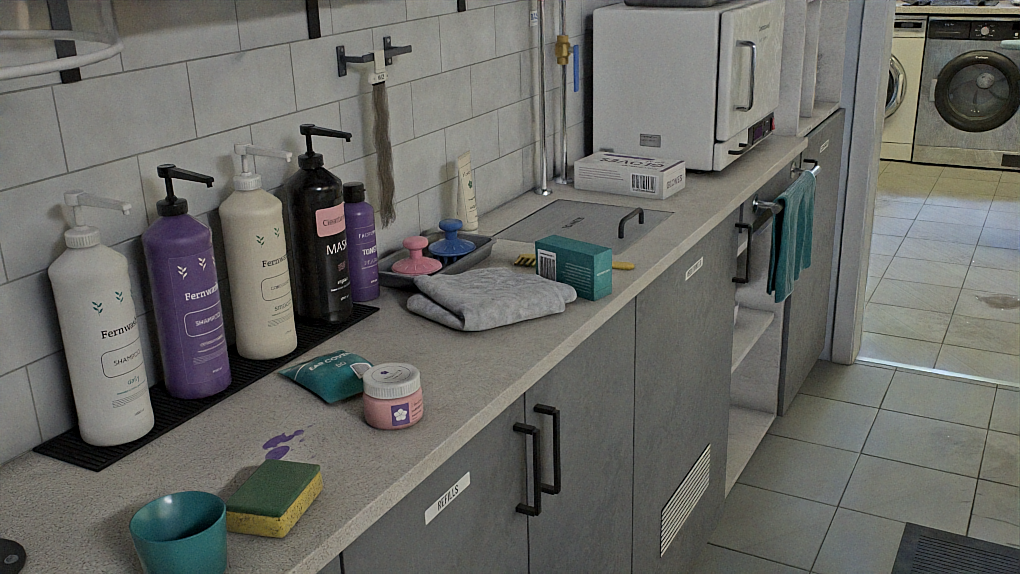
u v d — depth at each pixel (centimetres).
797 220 237.1
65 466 112.3
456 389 127.4
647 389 179.5
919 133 586.7
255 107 140.2
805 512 257.9
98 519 102.1
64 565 94.9
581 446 155.5
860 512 257.5
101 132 118.4
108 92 118.5
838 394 319.1
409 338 143.3
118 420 114.4
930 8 558.1
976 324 368.6
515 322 146.8
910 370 334.0
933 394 317.4
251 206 129.6
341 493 105.2
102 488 107.6
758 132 243.6
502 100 201.7
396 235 175.4
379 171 160.7
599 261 153.3
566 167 222.5
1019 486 266.7
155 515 93.9
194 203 132.8
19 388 113.7
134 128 122.5
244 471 110.0
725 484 253.1
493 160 202.0
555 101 222.9
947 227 478.2
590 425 157.6
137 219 124.9
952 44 563.7
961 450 284.9
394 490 106.8
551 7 214.7
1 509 104.4
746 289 279.3
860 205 320.0
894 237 466.5
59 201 114.7
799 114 285.2
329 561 98.2
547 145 222.5
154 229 119.7
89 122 116.7
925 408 308.8
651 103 224.2
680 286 187.8
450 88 184.0
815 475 274.3
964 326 367.1
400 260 166.7
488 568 132.7
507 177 208.2
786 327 279.4
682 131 222.8
